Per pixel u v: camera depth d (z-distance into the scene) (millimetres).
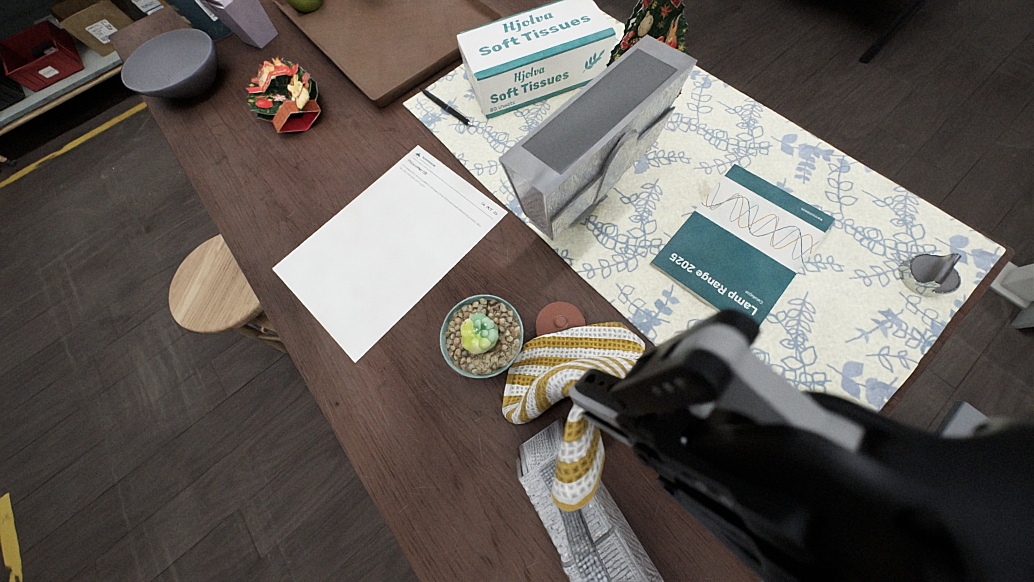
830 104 1395
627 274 409
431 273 433
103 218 1467
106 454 1101
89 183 1550
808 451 66
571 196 297
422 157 504
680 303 391
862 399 341
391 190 486
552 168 257
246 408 1121
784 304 381
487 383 378
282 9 633
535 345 361
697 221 418
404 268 439
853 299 376
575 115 276
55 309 1317
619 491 331
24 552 1014
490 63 459
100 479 1074
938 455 58
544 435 334
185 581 956
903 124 1332
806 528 73
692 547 311
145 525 1016
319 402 385
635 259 415
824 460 64
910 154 1281
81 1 1573
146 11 1605
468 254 439
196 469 1063
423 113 532
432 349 397
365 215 473
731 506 91
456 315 335
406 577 921
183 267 810
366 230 464
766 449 75
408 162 502
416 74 541
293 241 467
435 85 554
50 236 1453
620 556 228
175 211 1451
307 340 413
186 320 758
